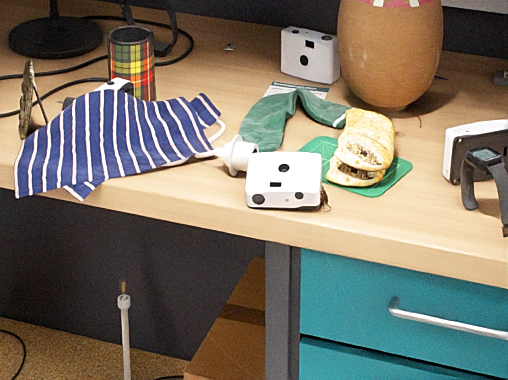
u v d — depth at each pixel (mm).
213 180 1965
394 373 1960
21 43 2397
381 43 2070
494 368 1893
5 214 2969
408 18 2059
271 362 2036
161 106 2126
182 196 1921
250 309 2432
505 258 1768
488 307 1858
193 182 1959
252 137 2073
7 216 2969
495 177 1810
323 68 2259
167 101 2140
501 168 1821
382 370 1965
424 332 1913
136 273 2897
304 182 1862
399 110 2176
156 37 2466
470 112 2174
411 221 1856
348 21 2098
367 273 1910
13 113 2161
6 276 3040
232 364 2283
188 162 2016
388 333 1936
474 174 1949
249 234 1899
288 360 2025
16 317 3077
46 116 2113
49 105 2199
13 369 2846
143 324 2945
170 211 1934
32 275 3009
